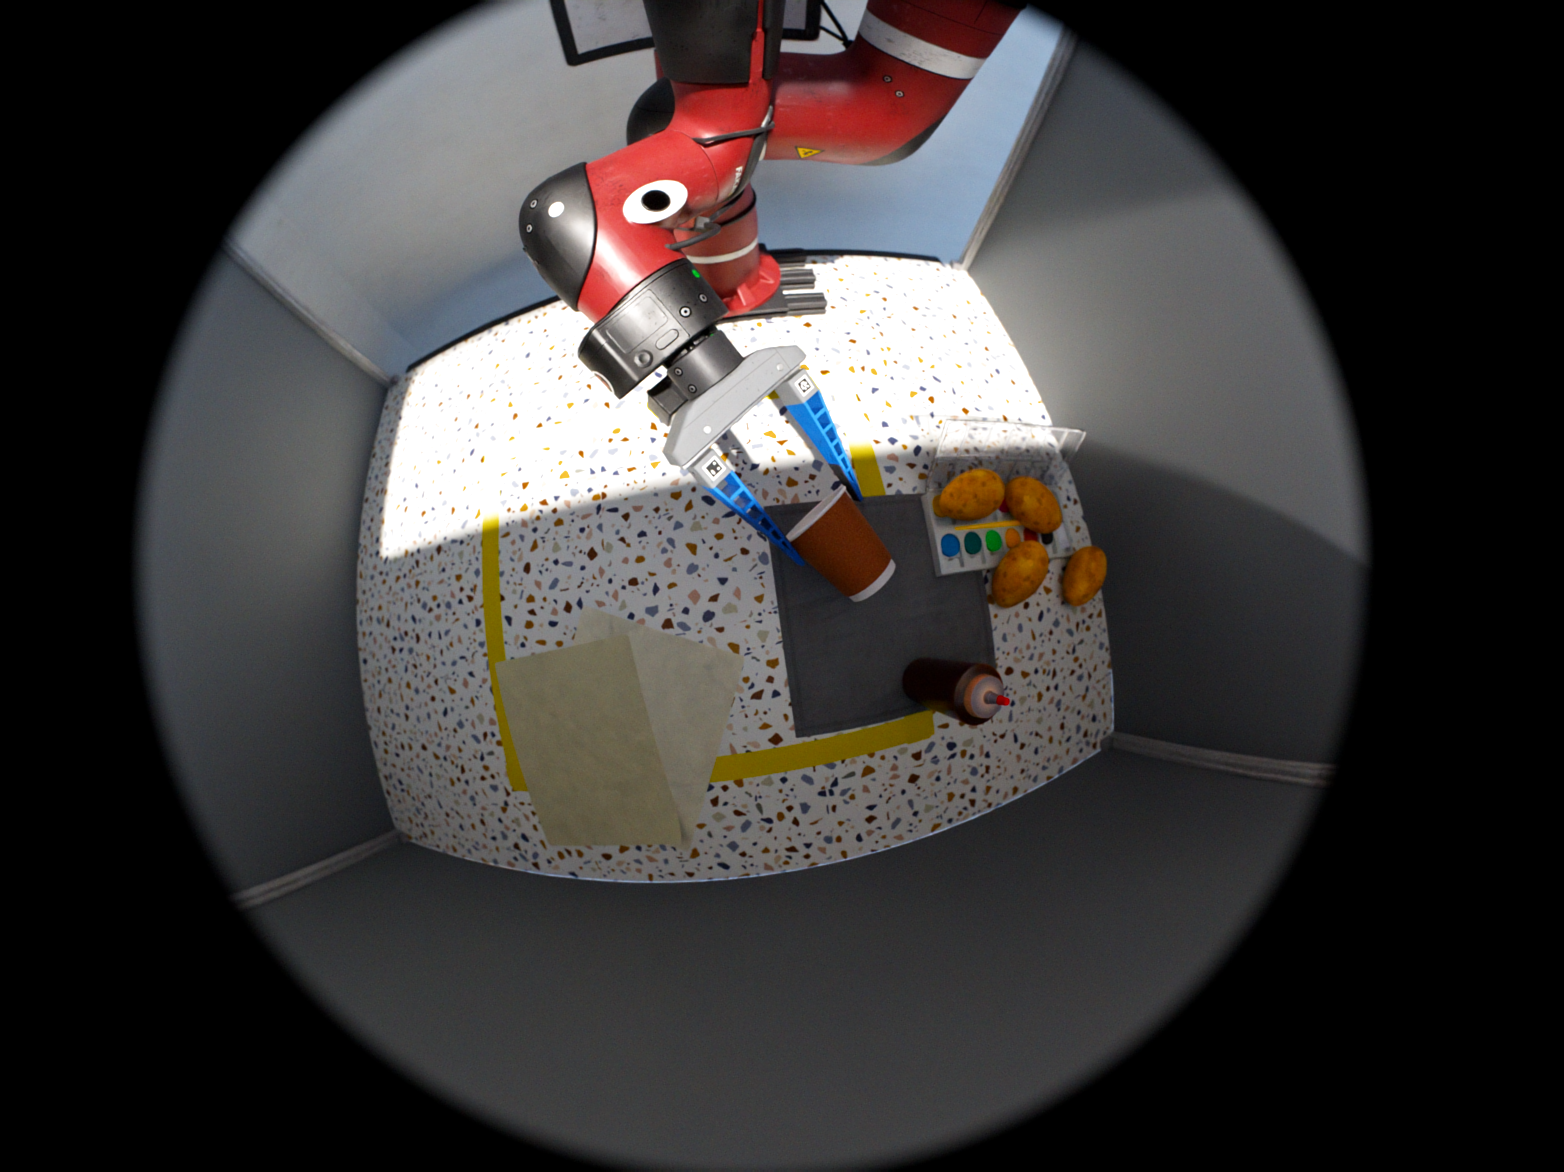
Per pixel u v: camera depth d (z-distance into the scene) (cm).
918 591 45.1
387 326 54.5
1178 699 27.3
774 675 43.7
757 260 45.0
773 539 31.7
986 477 39.2
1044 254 35.2
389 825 36.6
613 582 45.7
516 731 42.2
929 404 49.9
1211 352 15.2
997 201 36.9
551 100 23.6
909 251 76.6
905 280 55.1
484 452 49.5
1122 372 31.2
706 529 46.8
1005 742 41.3
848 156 21.5
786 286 52.8
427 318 60.9
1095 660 42.8
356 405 44.4
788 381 27.6
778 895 33.8
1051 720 41.5
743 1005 16.9
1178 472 26.3
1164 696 30.1
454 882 30.3
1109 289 26.9
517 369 52.2
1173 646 29.3
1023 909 19.3
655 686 43.5
